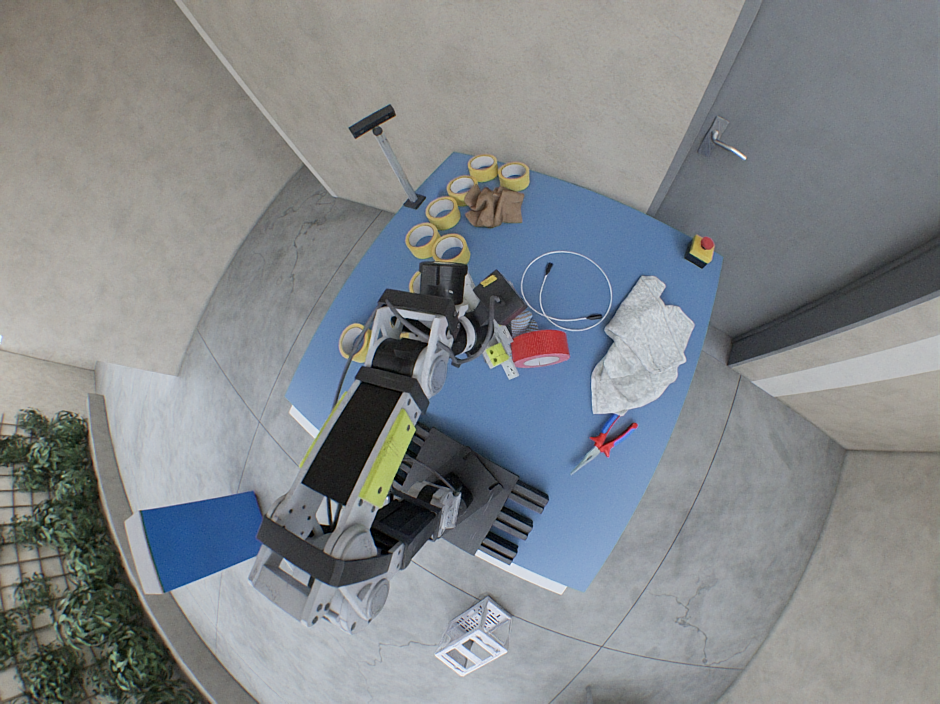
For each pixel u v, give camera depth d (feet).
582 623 3.679
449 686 3.323
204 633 3.049
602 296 2.201
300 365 2.191
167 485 4.328
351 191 5.389
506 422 2.017
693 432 4.380
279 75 1.979
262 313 5.357
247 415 4.773
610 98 1.618
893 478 2.384
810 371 3.042
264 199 6.069
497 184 2.526
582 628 3.651
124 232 2.178
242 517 3.634
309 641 3.477
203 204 4.149
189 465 4.496
